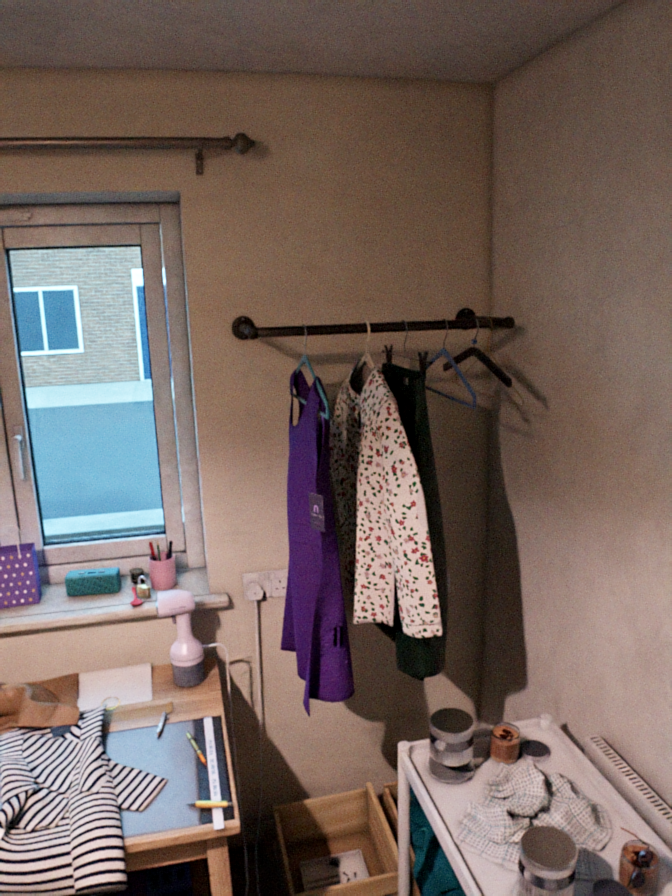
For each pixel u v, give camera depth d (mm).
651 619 1437
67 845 1313
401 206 1931
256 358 1926
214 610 2058
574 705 1765
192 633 1896
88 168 1718
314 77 1800
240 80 1759
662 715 1419
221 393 1924
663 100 1268
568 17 1424
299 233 1880
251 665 2127
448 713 1584
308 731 2228
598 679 1648
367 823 2230
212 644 1918
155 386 2094
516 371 1939
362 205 1905
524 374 1895
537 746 1633
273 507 2033
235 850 2232
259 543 2047
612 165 1438
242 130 1787
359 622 1736
